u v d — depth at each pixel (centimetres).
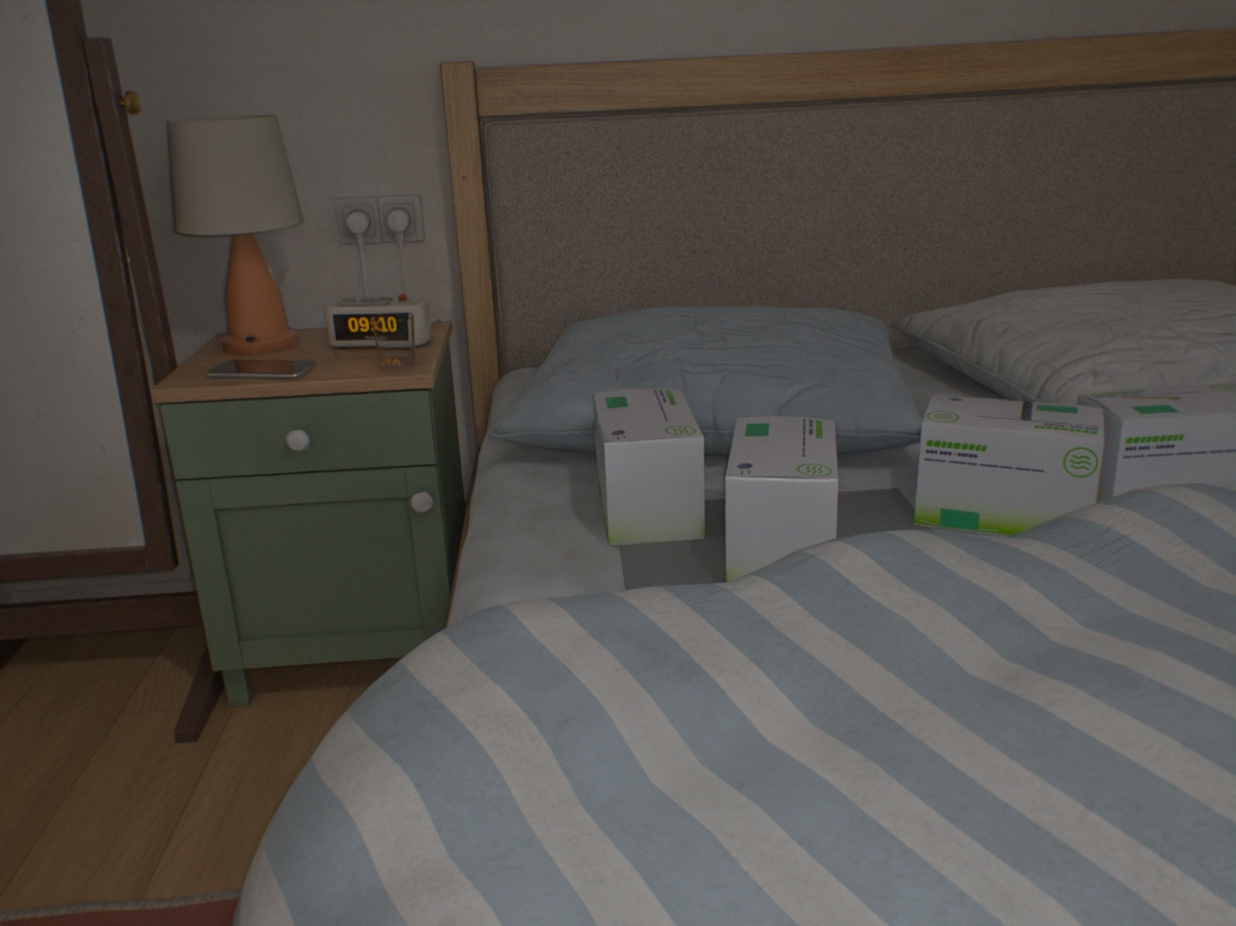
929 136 192.3
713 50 191.6
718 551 124.5
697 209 194.2
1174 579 95.3
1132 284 178.7
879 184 194.4
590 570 121.9
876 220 196.9
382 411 168.3
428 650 89.5
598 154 190.0
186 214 172.3
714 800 69.0
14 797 168.4
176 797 166.4
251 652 181.6
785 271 199.1
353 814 70.1
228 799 165.3
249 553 176.2
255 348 182.0
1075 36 194.8
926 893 60.1
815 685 81.3
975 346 169.7
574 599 93.7
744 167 192.1
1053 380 149.7
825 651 86.2
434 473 172.5
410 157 194.7
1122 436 124.1
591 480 147.3
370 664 199.8
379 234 198.1
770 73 187.4
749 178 192.8
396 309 179.7
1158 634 86.0
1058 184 196.5
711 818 67.0
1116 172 196.3
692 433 124.0
